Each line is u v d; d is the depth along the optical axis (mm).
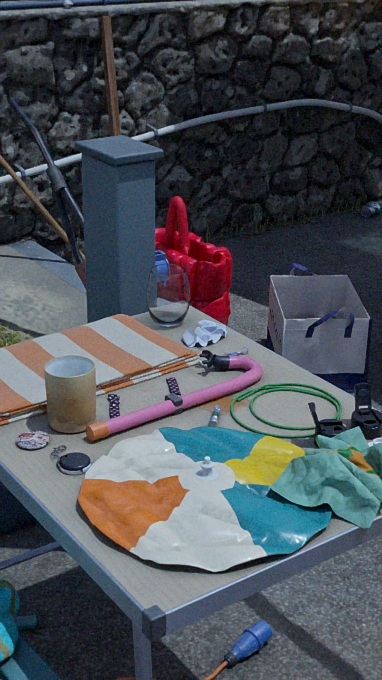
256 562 1248
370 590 2283
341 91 4844
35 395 1611
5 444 1510
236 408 1626
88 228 2148
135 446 1470
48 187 4098
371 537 1349
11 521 2471
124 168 2001
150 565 1239
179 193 4490
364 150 5090
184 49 4266
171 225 3539
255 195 4767
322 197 5032
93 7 3922
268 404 1640
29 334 3210
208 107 4417
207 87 4374
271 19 4452
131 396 1661
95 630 2147
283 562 1254
